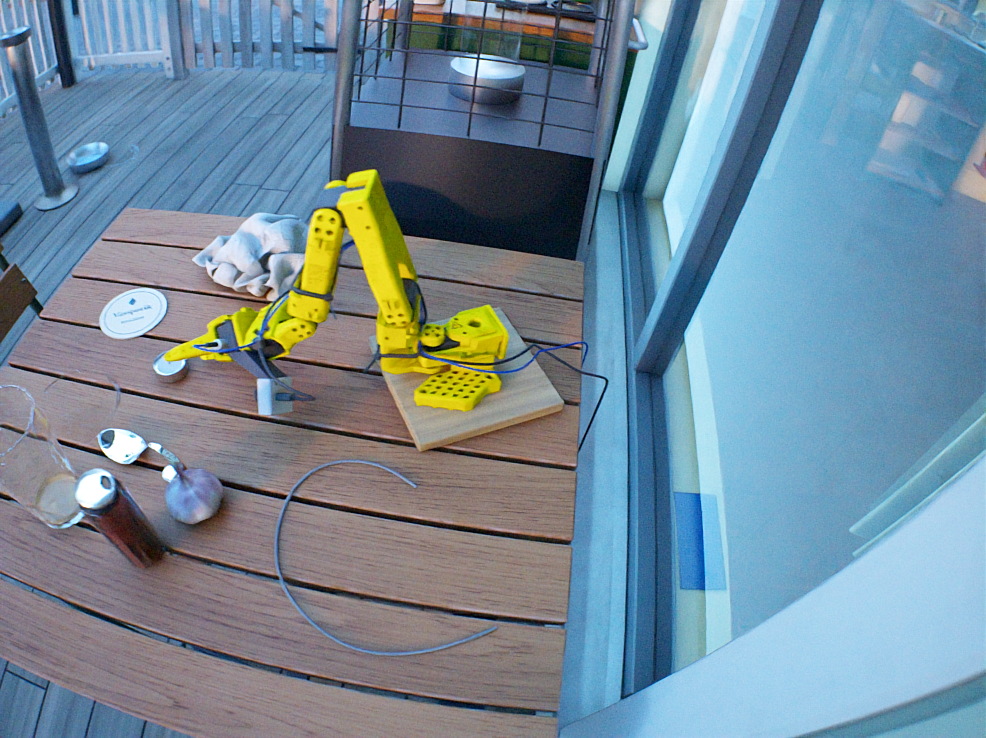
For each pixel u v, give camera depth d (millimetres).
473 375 657
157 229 817
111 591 472
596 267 1536
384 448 622
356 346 709
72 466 549
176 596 483
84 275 740
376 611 507
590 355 1331
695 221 972
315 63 2771
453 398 633
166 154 2280
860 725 227
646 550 989
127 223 821
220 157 2281
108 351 657
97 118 2504
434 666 479
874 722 217
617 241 1623
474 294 789
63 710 908
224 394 640
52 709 902
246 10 2519
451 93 978
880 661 215
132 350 663
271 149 2345
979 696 160
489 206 954
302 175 2228
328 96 2726
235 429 613
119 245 786
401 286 537
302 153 2337
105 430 573
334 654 474
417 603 520
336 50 2695
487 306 652
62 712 904
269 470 587
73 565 479
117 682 416
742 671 350
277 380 557
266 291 753
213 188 2127
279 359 693
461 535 568
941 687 173
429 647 491
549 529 582
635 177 1693
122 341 670
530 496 605
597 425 1208
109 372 637
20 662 400
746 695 328
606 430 1202
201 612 478
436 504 587
